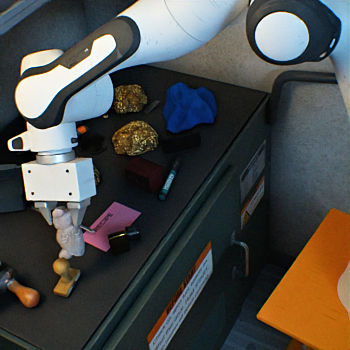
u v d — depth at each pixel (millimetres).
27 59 1021
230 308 1736
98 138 1512
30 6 1172
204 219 1335
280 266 2110
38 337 1089
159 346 1308
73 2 1734
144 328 1205
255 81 1630
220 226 1447
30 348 1083
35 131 1037
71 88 878
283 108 1641
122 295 1150
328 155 1666
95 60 850
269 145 1705
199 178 1363
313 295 1154
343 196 1738
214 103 1556
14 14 1139
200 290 1448
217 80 1699
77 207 1062
